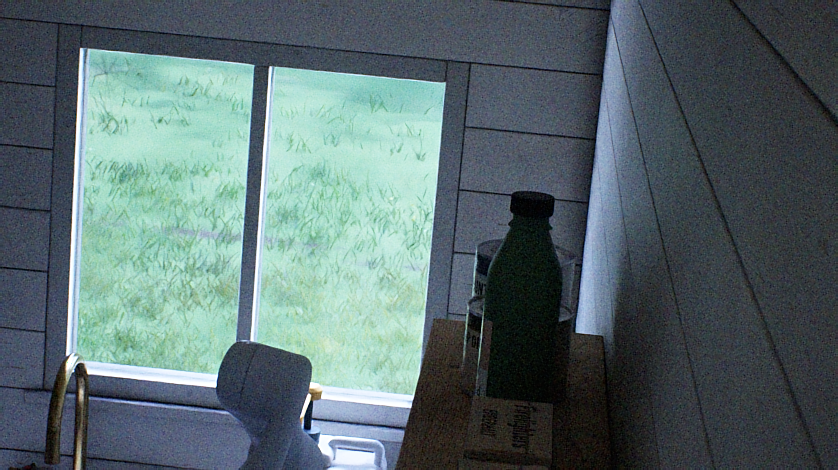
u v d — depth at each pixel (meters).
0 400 3.323
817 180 0.704
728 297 0.958
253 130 3.185
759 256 0.851
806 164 0.736
